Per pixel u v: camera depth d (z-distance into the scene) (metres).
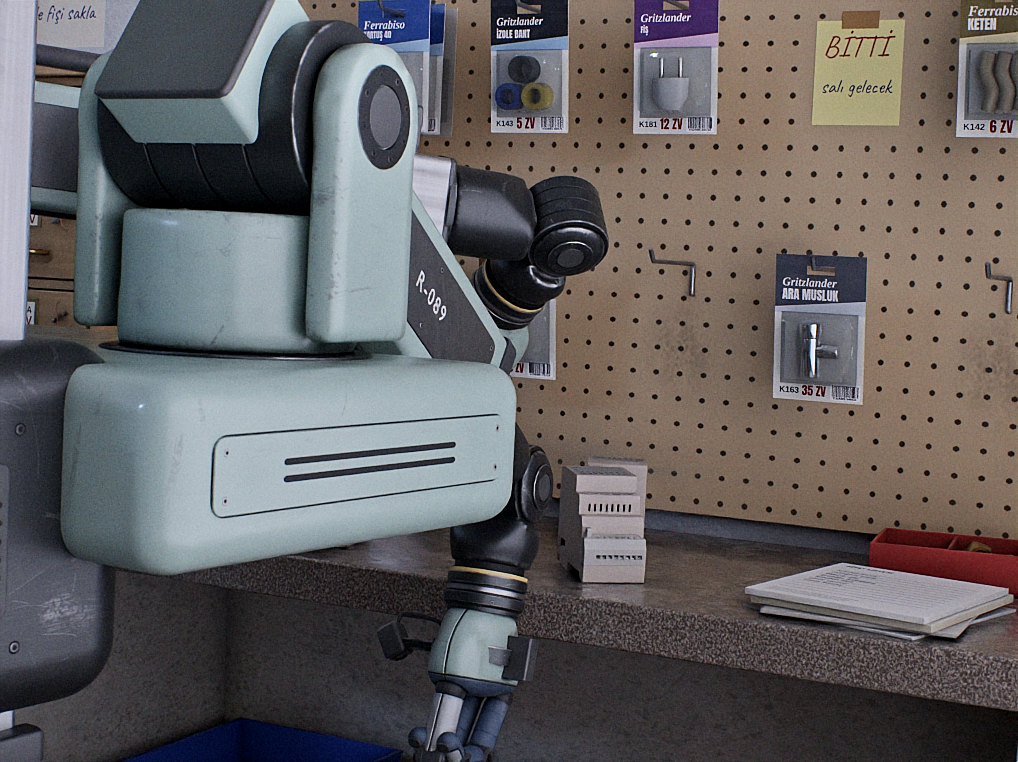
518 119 1.637
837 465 1.580
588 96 1.684
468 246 1.211
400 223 0.892
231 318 0.845
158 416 0.699
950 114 1.521
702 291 1.636
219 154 0.858
